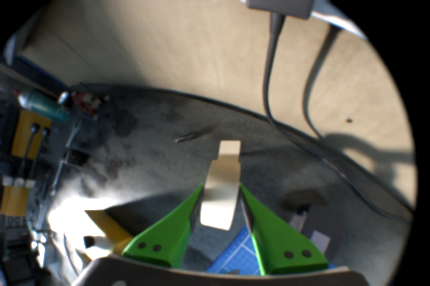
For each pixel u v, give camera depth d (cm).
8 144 47.9
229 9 8.0
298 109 16.0
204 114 24.7
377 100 6.4
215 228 21.7
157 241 6.7
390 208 11.8
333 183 16.8
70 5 9.0
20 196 60.6
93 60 25.3
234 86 19.1
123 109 31.3
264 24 8.1
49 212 37.6
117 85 36.3
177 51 16.5
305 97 13.4
